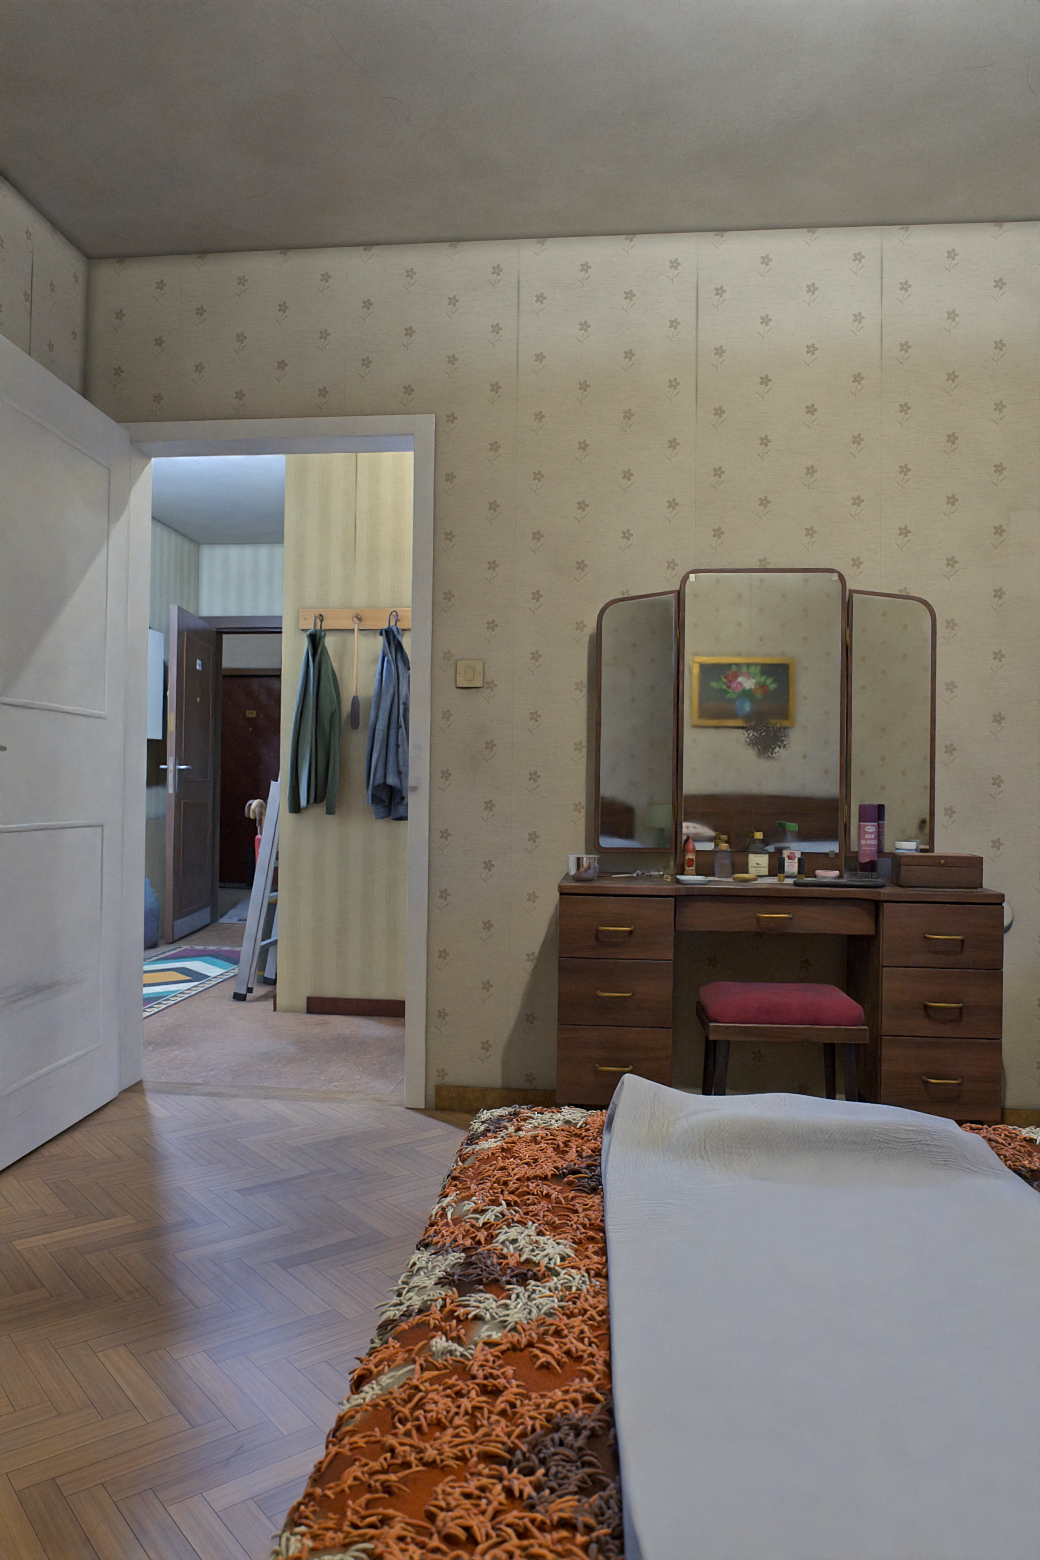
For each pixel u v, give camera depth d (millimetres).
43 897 2786
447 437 3216
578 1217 1107
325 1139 2896
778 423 3110
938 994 2611
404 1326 898
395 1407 769
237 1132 2942
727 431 3126
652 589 3145
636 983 2691
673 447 3142
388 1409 772
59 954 2873
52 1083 2841
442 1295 942
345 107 2577
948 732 3050
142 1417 1599
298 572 4539
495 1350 841
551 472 3181
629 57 2384
